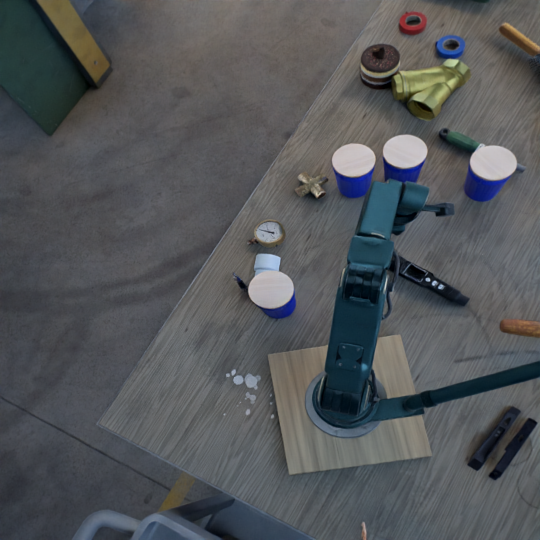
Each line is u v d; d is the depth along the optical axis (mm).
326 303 1274
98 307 2209
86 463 2021
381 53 1357
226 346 1272
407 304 1250
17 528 1979
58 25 2187
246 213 1371
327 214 1343
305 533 1129
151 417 1242
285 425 1182
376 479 1144
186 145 2395
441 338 1217
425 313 1239
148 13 2655
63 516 1973
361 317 883
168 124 2441
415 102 1378
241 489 1170
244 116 2405
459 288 1247
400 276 1254
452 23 1471
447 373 1192
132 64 2571
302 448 1163
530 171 1313
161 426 1233
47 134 2506
